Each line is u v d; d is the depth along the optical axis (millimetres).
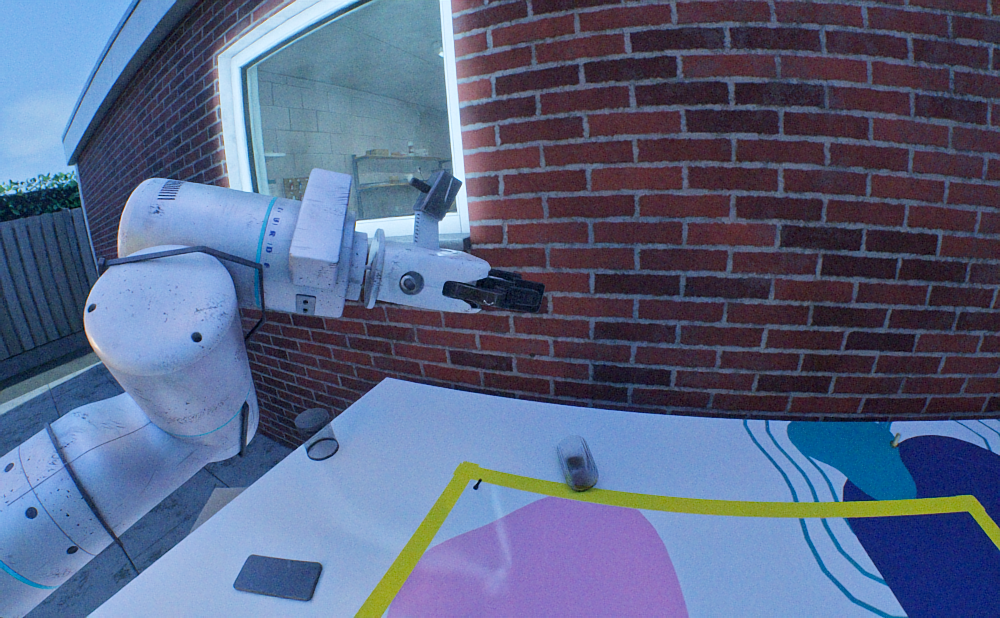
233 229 224
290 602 397
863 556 342
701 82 639
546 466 693
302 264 228
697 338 808
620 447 721
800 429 654
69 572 124
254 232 232
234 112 1266
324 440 728
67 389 2272
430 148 4724
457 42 798
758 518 476
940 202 486
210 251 195
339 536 531
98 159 2071
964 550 269
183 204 208
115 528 157
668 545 473
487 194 898
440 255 306
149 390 157
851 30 470
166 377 156
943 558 277
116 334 139
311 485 651
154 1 1089
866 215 574
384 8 1780
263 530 525
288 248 244
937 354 560
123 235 183
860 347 649
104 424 174
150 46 1273
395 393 1011
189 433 211
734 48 587
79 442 151
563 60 729
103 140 1926
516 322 978
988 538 263
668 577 419
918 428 533
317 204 250
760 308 730
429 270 295
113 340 137
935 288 534
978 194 437
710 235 731
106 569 841
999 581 207
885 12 423
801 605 315
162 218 197
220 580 409
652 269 804
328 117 3026
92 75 1585
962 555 265
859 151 544
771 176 642
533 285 368
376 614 396
